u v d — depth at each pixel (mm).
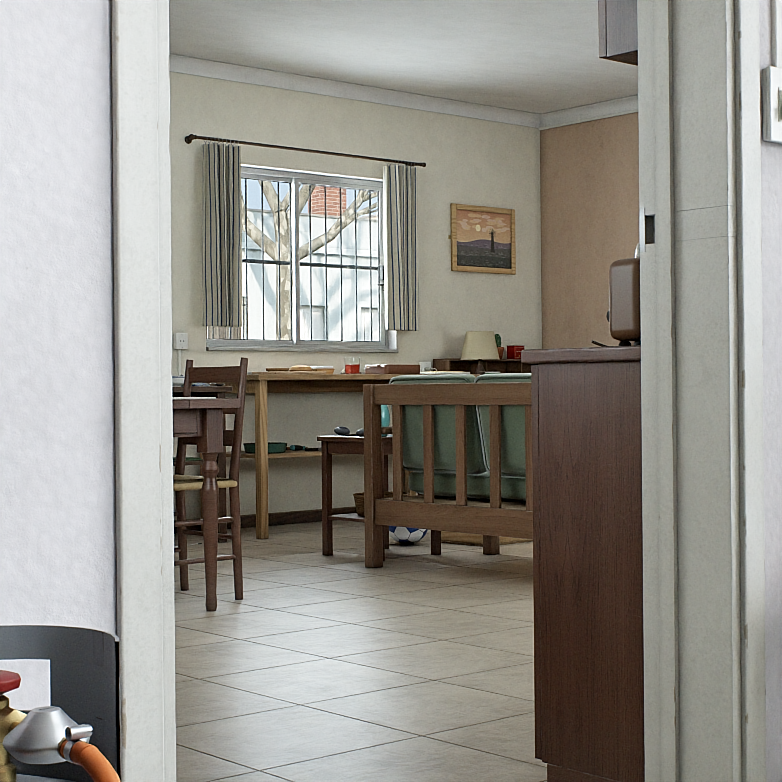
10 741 1125
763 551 2201
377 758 3143
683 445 2232
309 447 8736
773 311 2242
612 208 9553
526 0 7008
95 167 1492
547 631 2726
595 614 2638
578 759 2671
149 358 1517
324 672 4104
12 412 1431
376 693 3814
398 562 6684
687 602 2228
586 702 2655
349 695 3793
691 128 2217
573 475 2676
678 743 2240
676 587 2239
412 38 7749
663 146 2244
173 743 1544
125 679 1496
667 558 2244
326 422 8820
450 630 4794
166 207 1543
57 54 1465
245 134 8453
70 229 1473
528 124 9951
